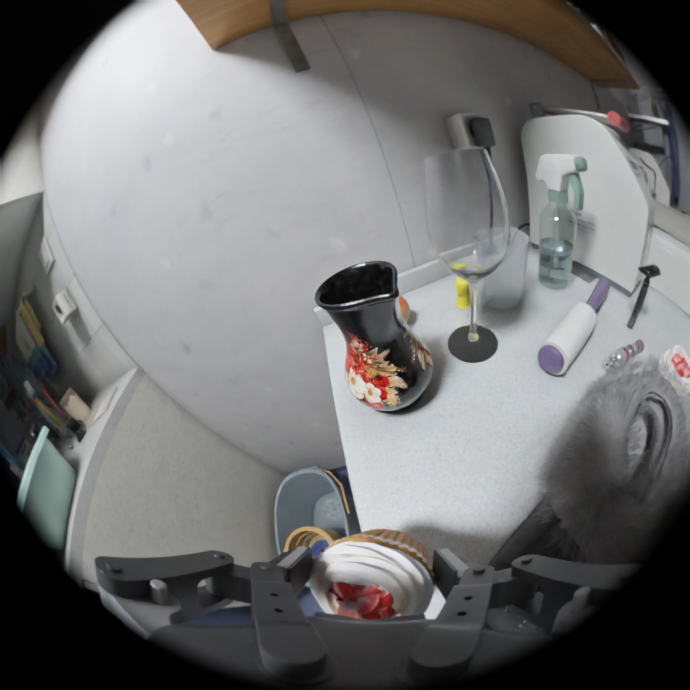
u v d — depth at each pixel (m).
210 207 0.272
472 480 0.137
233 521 0.390
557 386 0.161
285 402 0.529
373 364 0.182
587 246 0.231
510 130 0.267
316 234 0.336
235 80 0.165
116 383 0.361
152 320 0.336
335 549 0.066
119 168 0.170
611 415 0.068
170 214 0.255
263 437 0.607
